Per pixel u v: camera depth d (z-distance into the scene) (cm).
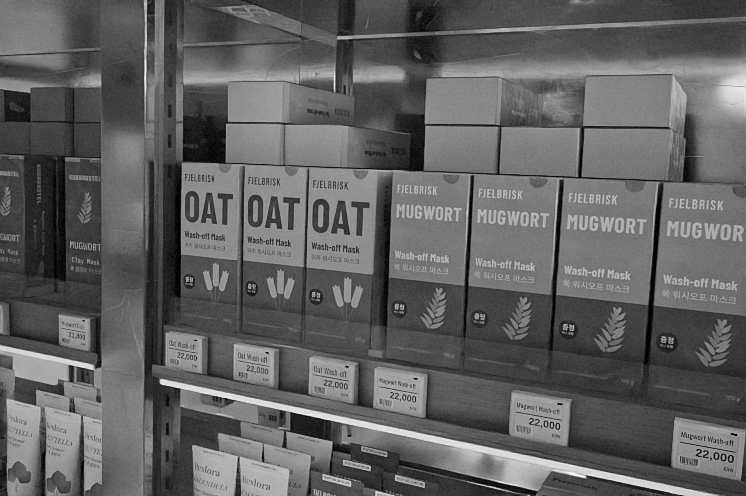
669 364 55.2
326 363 65.2
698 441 52.2
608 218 56.2
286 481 73.5
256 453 80.2
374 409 63.1
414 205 62.7
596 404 56.2
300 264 68.8
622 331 56.4
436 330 62.8
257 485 74.7
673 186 54.0
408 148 88.0
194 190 73.0
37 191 85.8
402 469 105.8
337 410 64.8
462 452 119.8
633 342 56.2
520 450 57.6
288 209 68.9
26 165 84.2
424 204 62.3
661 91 60.3
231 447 81.6
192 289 74.1
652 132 60.9
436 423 60.6
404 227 63.2
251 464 75.3
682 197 53.8
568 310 58.1
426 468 106.7
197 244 73.4
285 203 69.0
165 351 75.0
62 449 86.9
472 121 67.0
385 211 66.9
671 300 54.7
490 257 60.3
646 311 55.6
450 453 119.2
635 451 55.2
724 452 51.5
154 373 73.9
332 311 67.7
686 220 53.8
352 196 65.8
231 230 71.5
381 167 82.1
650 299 56.8
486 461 116.5
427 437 61.3
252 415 462.8
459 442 60.1
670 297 54.8
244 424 86.1
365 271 65.9
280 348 68.7
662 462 54.4
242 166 71.1
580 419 56.9
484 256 60.5
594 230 56.8
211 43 158.4
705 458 52.0
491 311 60.6
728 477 51.4
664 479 53.0
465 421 61.1
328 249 67.4
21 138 92.7
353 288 66.6
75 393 97.9
